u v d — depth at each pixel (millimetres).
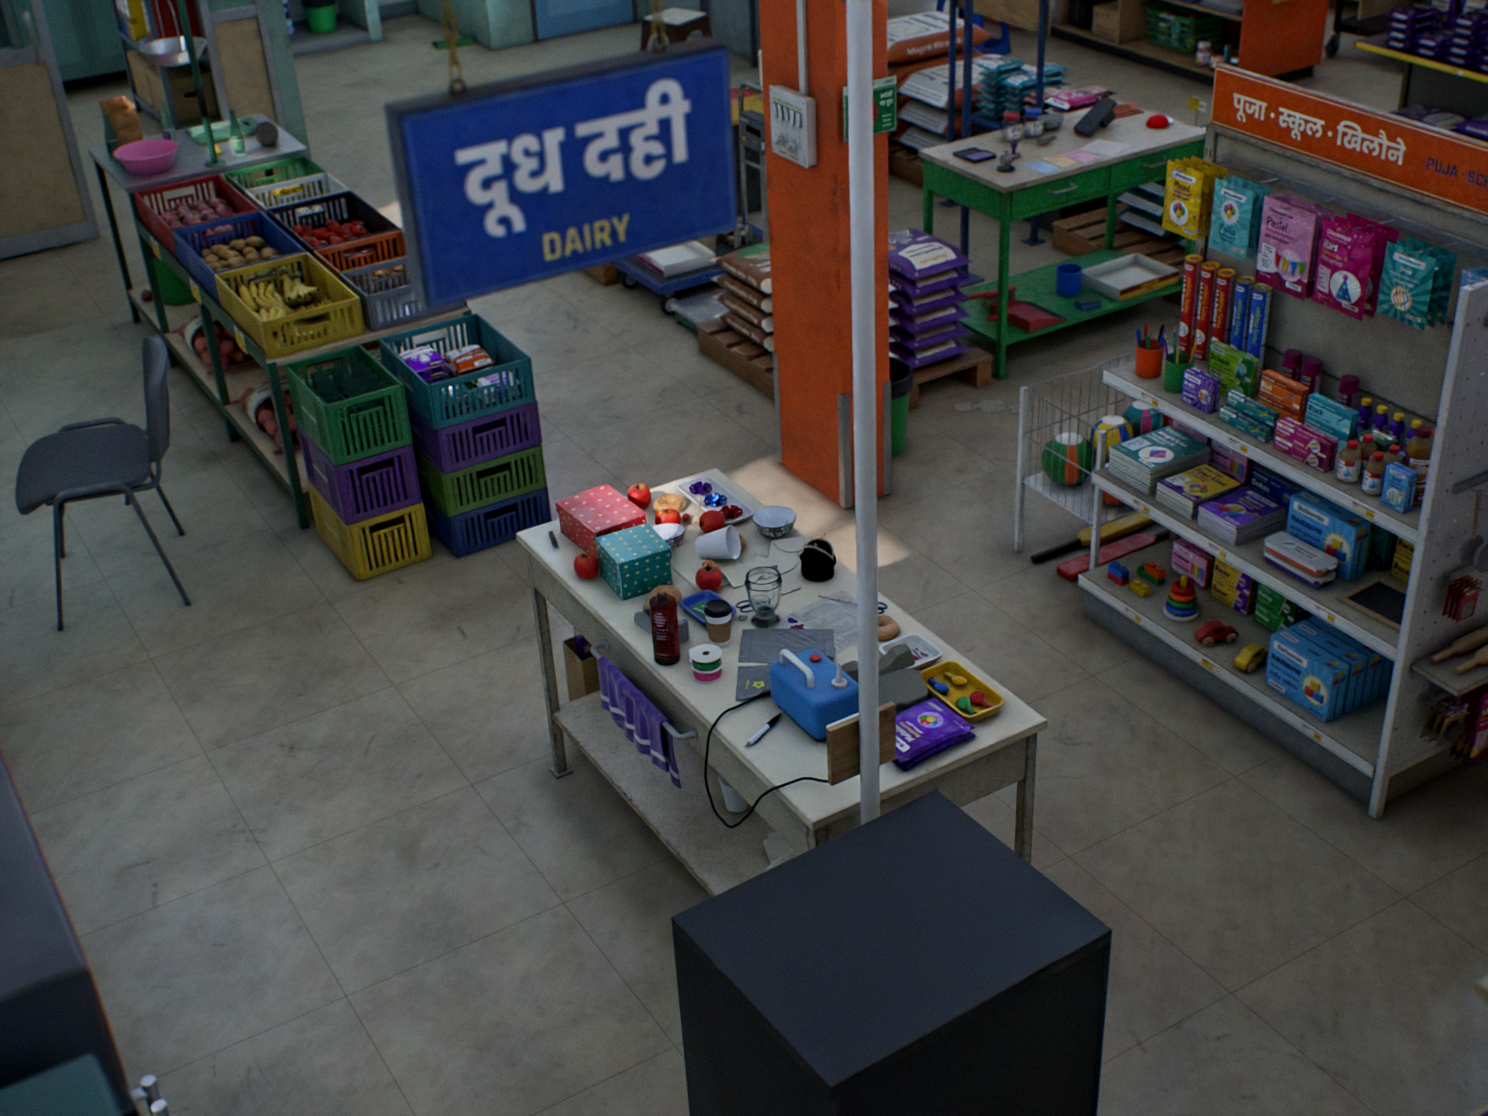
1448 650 4520
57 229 8939
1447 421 4147
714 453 6757
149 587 6105
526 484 6247
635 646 4225
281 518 6479
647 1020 4273
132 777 5190
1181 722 5184
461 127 1686
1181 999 4252
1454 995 4222
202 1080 4175
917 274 6794
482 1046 4226
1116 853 4709
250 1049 4252
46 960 1699
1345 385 4796
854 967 2967
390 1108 4076
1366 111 4559
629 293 8139
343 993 4398
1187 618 5340
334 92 11143
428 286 1740
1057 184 6899
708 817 4572
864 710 3488
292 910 4667
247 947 4554
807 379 6273
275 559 6228
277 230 6810
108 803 5091
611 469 6685
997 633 5624
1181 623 5340
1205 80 10436
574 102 1737
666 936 4518
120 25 10708
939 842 3228
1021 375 7215
